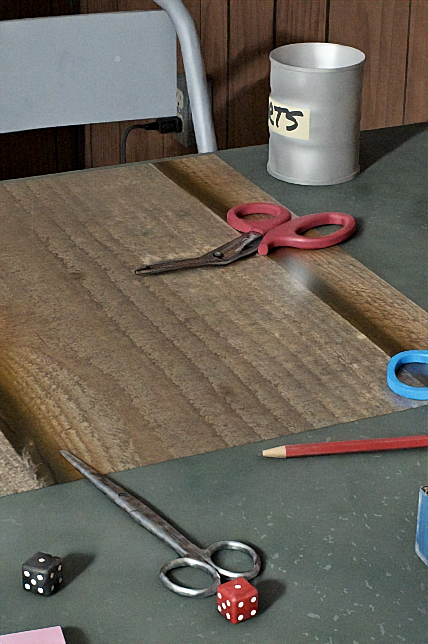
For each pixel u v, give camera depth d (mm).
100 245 1219
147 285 1152
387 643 772
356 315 1108
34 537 854
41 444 942
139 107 1785
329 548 846
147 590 810
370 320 1101
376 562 835
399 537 856
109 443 944
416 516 876
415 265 1191
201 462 927
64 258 1195
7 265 1182
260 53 2280
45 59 1730
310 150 1332
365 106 2024
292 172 1344
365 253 1211
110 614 792
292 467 922
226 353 1053
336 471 918
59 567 807
